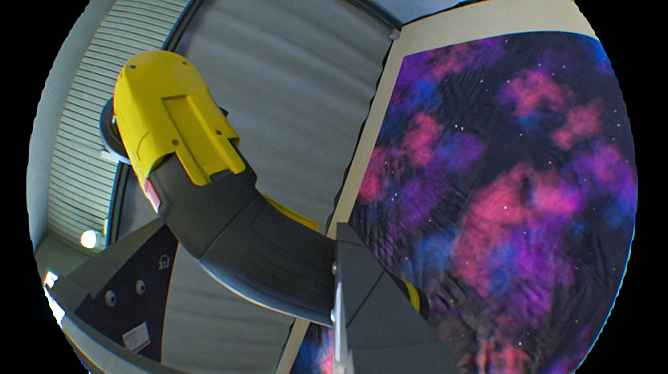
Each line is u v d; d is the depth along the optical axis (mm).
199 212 96
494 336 306
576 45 251
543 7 311
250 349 749
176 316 616
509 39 404
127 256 79
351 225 700
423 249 486
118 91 102
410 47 694
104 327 54
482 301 349
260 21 591
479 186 413
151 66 114
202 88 132
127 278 75
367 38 752
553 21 295
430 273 455
